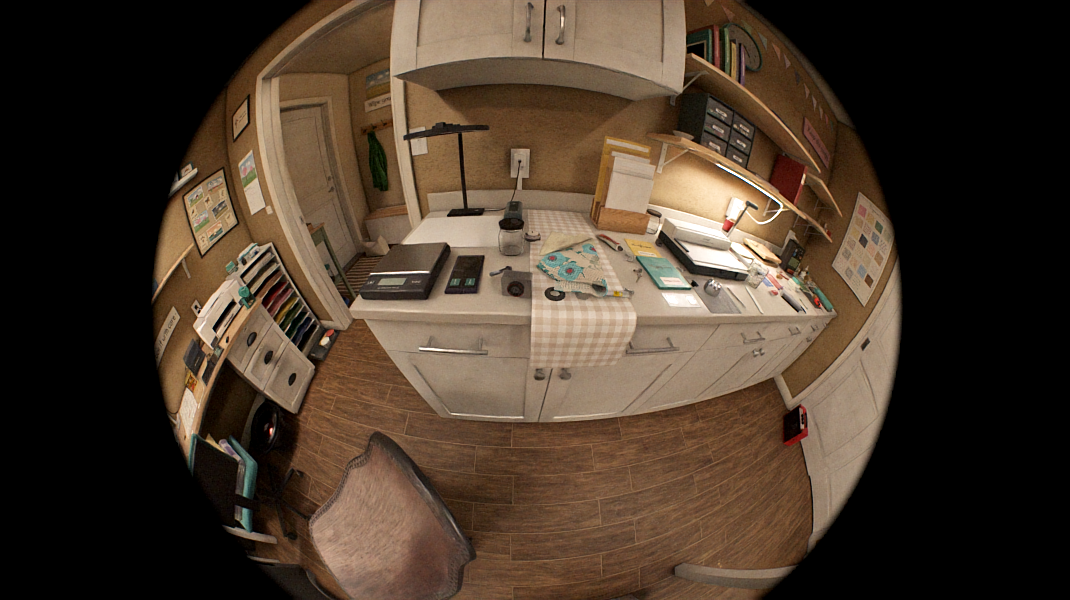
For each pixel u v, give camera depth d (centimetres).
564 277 48.7
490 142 68.0
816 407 56.4
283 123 64.9
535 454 95.8
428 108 55.7
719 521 50.9
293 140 87.5
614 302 44.2
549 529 67.2
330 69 68.7
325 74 70.7
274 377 71.1
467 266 51.0
